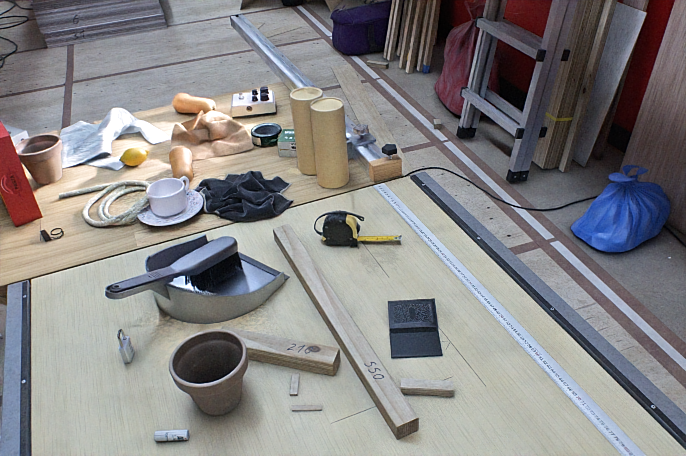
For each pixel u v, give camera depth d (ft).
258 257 4.184
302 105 4.680
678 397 5.894
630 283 7.248
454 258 4.044
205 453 2.959
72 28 15.697
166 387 3.307
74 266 4.238
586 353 3.322
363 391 3.208
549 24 7.988
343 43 13.728
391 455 2.891
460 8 13.503
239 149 5.406
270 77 13.130
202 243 4.306
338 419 3.075
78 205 4.869
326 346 3.347
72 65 14.531
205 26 16.341
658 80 7.990
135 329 3.685
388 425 3.017
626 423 2.950
